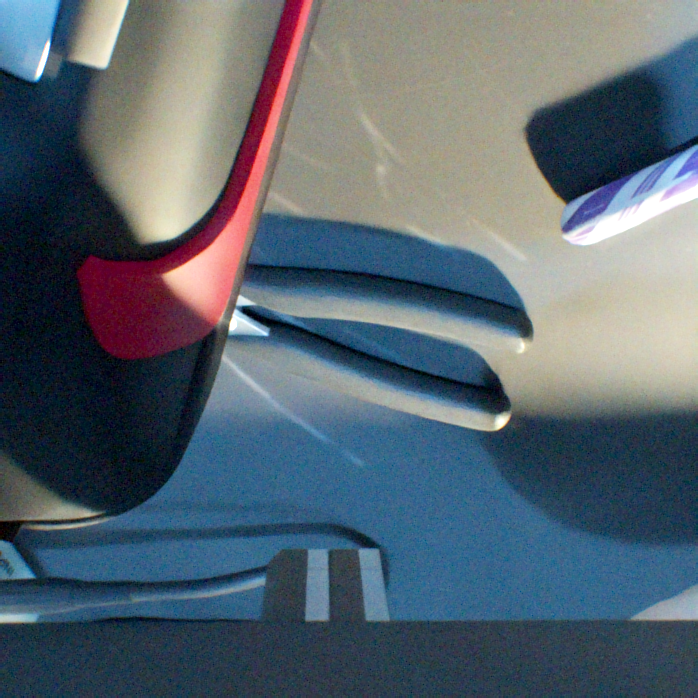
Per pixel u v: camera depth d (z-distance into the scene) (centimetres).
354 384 38.5
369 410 40.8
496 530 43.3
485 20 30.2
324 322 38.5
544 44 30.3
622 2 29.1
